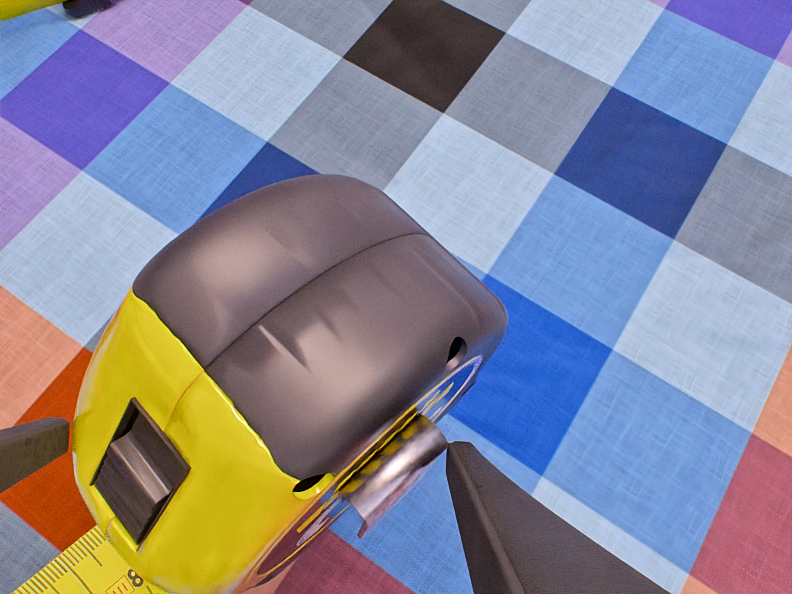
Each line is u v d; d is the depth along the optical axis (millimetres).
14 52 282
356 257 94
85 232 248
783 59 284
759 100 275
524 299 239
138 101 272
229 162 261
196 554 92
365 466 102
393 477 100
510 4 295
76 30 287
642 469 216
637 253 247
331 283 90
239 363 84
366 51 284
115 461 94
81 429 102
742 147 266
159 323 87
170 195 255
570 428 221
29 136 265
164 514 93
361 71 280
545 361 230
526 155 264
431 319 91
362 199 107
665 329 235
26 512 209
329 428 80
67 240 247
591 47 286
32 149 263
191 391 84
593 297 240
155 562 96
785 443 220
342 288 90
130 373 91
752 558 206
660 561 205
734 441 220
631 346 232
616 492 213
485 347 111
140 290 89
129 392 92
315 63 281
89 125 268
